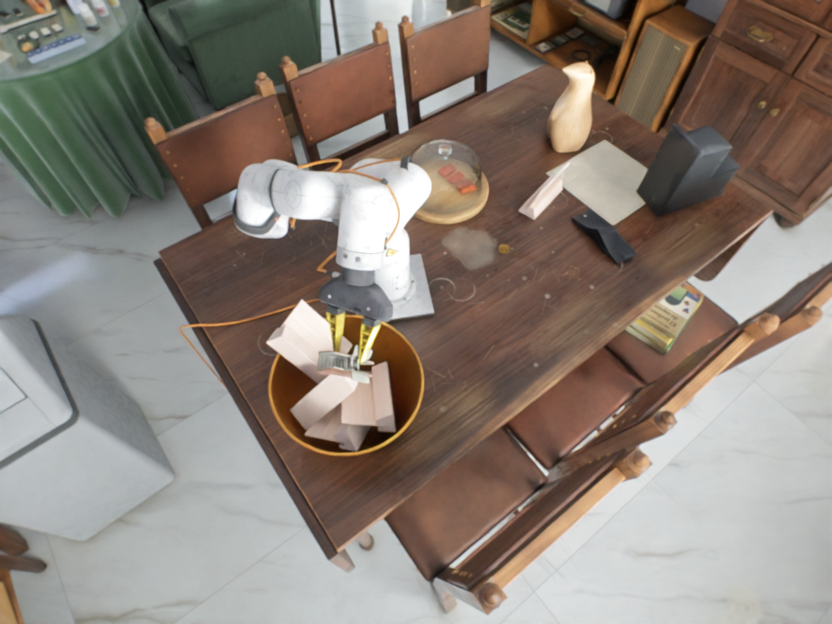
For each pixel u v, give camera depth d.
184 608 1.512
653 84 2.430
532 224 1.340
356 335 1.063
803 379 1.918
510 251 1.287
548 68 1.731
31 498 1.288
